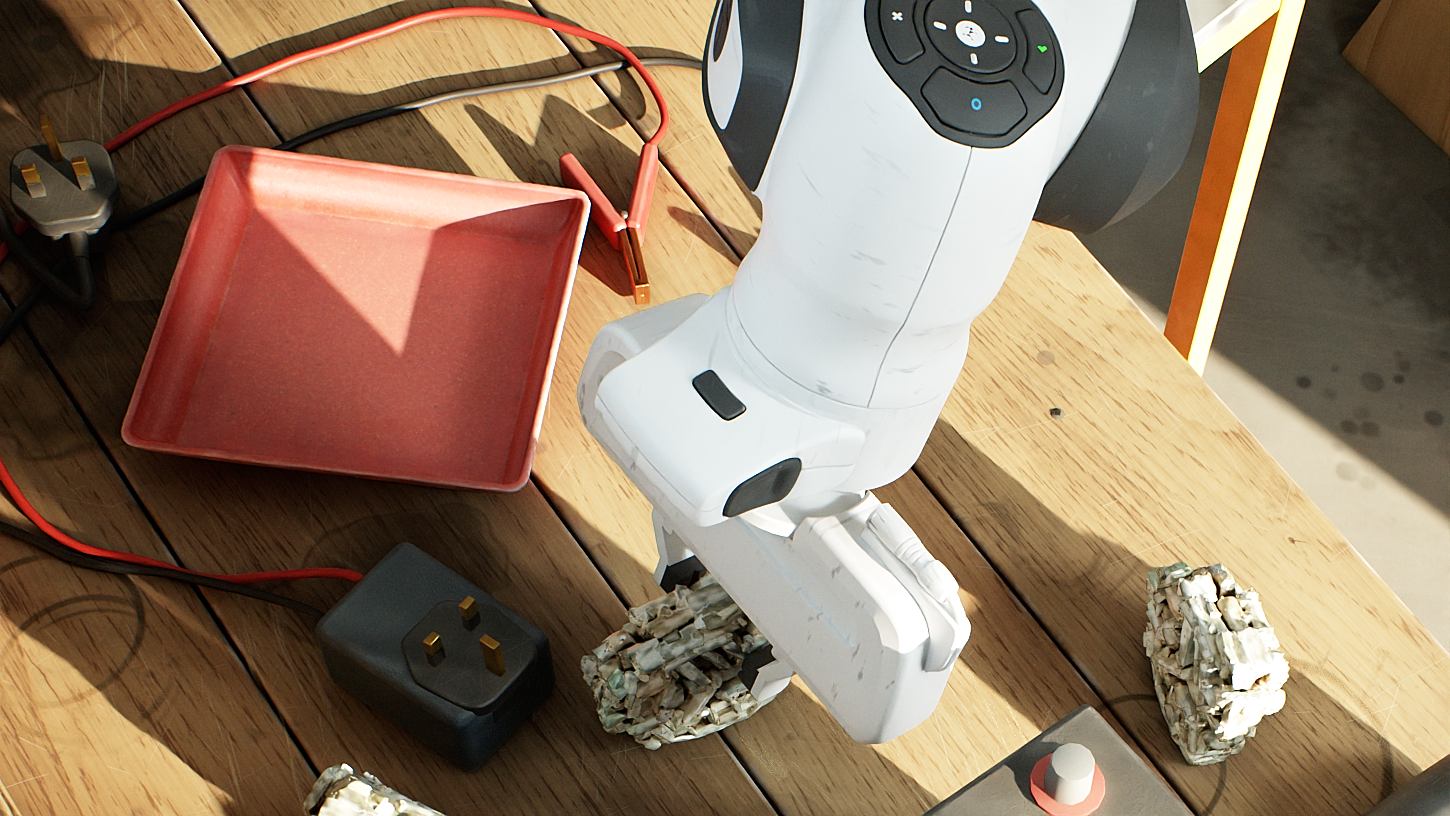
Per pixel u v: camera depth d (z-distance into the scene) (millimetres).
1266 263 2306
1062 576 1014
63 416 996
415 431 1002
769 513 834
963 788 783
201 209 1019
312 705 942
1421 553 2154
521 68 1123
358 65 1112
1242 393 2222
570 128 1108
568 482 1009
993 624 999
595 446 1020
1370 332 2277
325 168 1043
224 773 923
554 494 1006
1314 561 1034
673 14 1151
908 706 855
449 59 1121
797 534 837
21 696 929
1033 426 1053
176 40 1106
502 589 979
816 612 851
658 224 1085
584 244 1075
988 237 714
